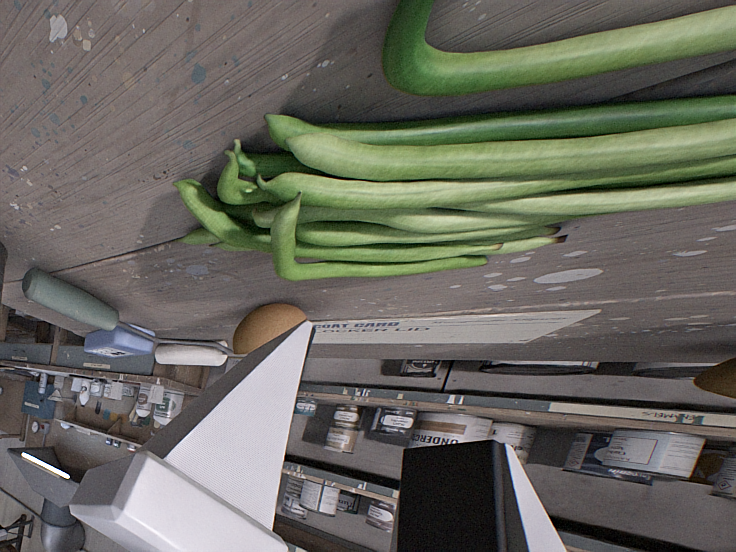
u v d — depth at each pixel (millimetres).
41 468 2195
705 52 79
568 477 1138
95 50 95
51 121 119
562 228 141
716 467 939
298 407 1331
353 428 1306
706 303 186
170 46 91
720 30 76
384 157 100
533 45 85
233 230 137
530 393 1188
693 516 1026
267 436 57
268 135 110
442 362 1312
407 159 100
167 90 101
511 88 93
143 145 121
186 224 162
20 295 346
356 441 1452
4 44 98
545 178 103
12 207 177
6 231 206
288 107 101
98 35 91
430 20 81
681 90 93
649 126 94
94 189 148
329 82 94
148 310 313
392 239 131
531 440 1107
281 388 63
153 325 368
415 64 84
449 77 86
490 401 974
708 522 1014
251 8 82
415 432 1166
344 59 89
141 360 1595
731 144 91
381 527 1111
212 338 383
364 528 1426
